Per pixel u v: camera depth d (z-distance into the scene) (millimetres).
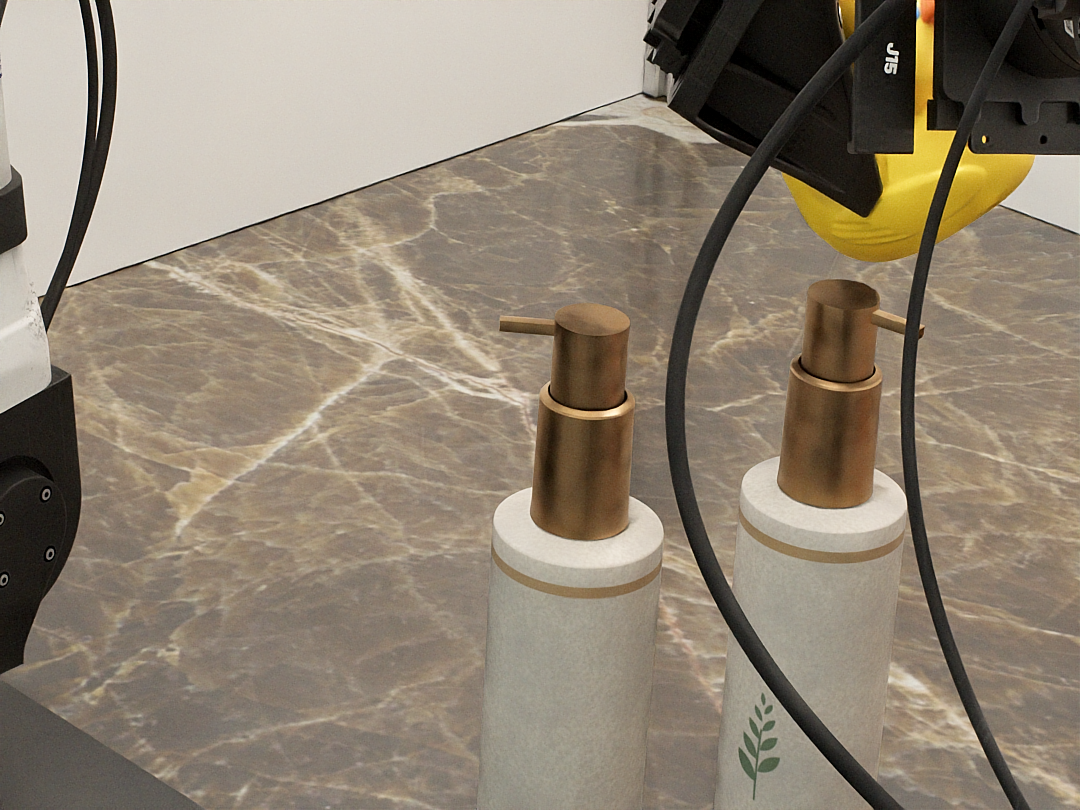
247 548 1281
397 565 1277
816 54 1100
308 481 1339
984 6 983
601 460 960
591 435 956
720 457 1390
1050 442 1429
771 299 1554
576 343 950
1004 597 1292
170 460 1347
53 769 1070
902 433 759
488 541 1302
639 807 1011
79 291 1499
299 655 1207
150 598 1238
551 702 976
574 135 1741
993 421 1445
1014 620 1275
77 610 1225
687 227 1631
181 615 1228
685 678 1213
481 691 1193
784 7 1093
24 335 949
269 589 1251
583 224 1624
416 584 1264
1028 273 1609
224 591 1247
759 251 1609
